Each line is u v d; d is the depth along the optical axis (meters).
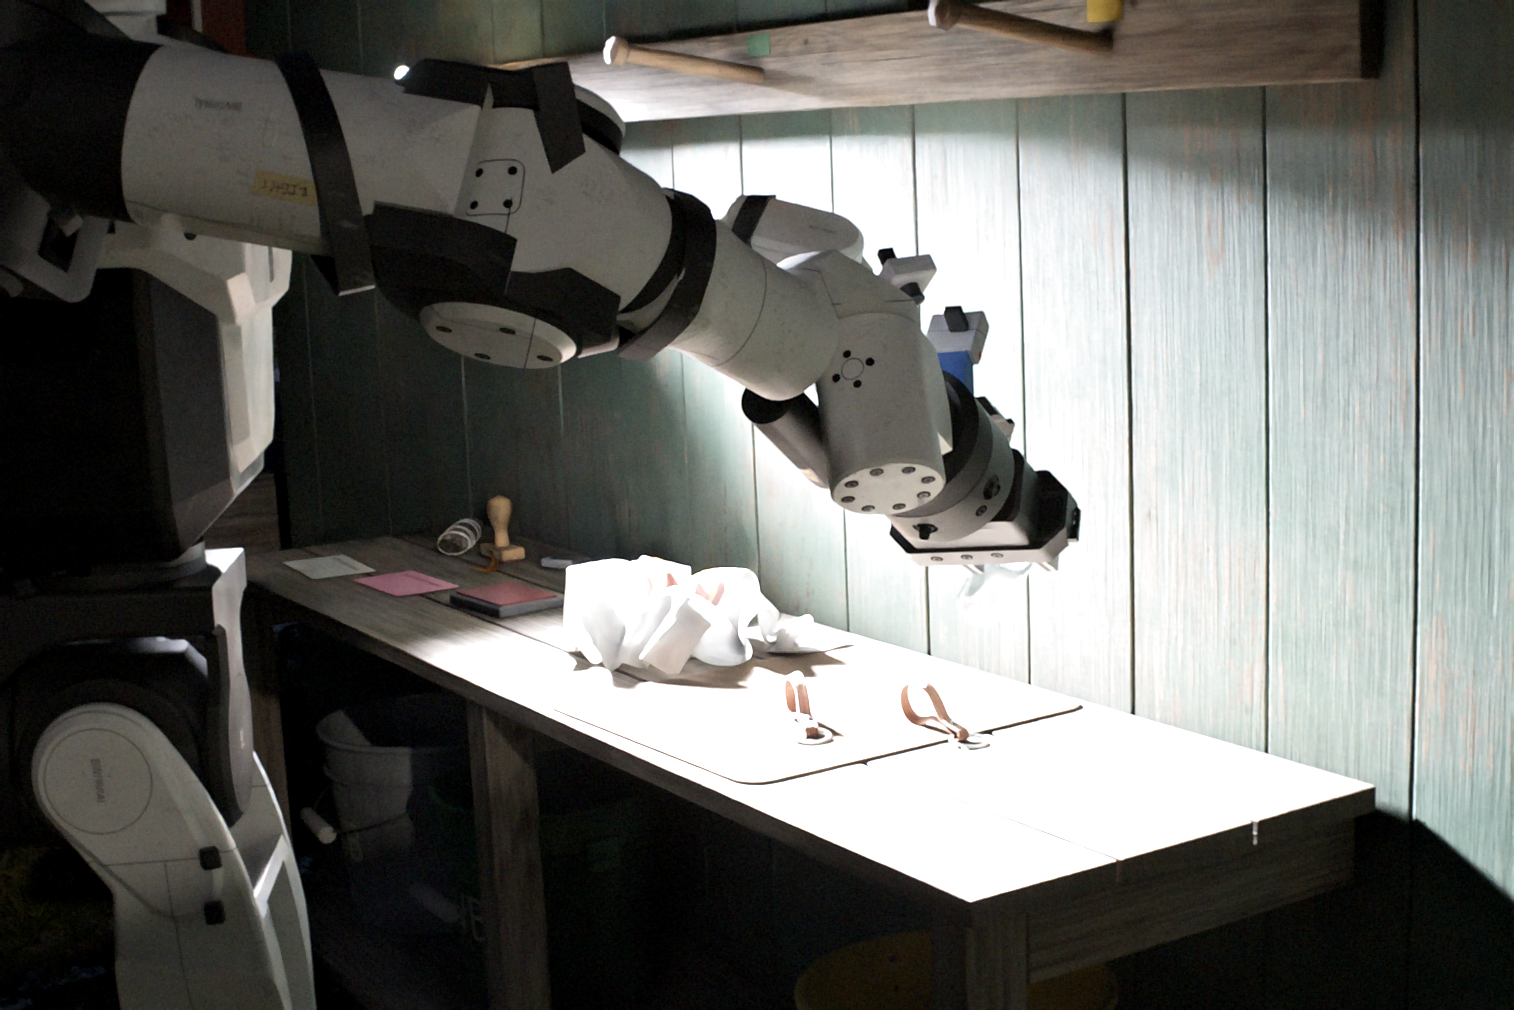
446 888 2.489
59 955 3.661
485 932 2.037
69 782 1.247
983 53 1.769
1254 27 1.504
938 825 1.489
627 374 2.412
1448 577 1.449
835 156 2.010
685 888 2.453
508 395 2.684
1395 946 1.532
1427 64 1.404
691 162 2.234
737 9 2.121
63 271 1.053
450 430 2.848
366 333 3.059
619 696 1.870
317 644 3.404
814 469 1.271
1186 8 1.560
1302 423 1.550
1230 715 1.654
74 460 1.196
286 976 1.411
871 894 2.121
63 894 3.843
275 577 2.490
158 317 1.177
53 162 1.010
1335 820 1.507
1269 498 1.593
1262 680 1.619
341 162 0.991
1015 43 1.732
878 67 1.896
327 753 2.506
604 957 2.232
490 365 2.718
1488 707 1.433
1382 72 1.439
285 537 3.694
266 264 1.270
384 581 2.427
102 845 1.255
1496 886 1.444
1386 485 1.488
